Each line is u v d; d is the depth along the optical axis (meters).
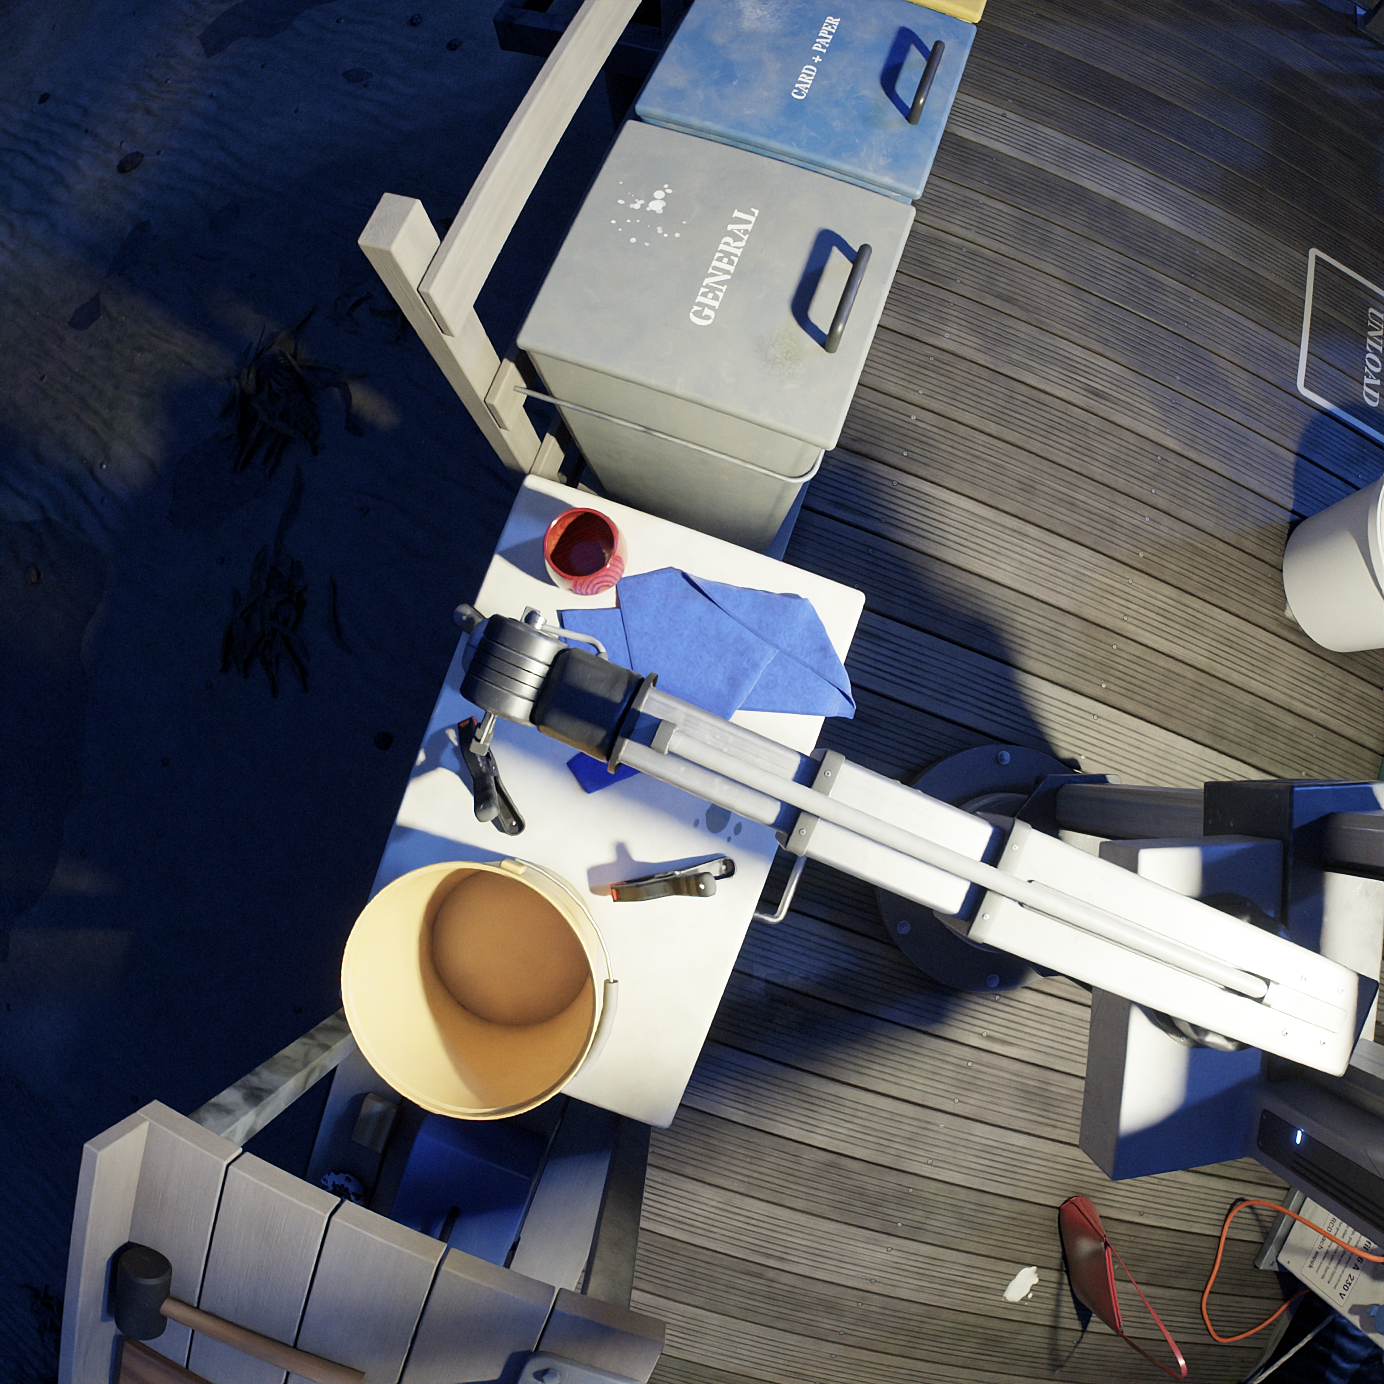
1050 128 1.700
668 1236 1.518
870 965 1.553
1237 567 1.614
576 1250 1.258
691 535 1.077
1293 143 1.710
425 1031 0.896
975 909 0.587
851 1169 1.519
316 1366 0.663
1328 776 1.578
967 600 1.607
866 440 1.632
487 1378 0.687
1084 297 1.662
